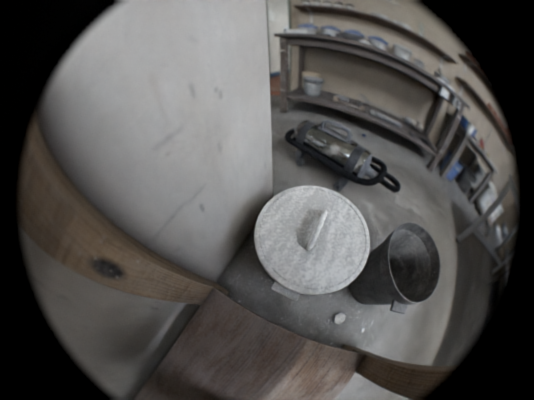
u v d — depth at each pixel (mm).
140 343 226
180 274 262
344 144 702
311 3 626
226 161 377
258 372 252
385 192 836
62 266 62
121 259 130
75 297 73
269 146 553
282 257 359
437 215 695
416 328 337
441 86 395
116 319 162
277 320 496
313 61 1300
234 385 217
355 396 194
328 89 1507
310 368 251
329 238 380
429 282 272
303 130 816
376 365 171
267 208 440
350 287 531
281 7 1575
